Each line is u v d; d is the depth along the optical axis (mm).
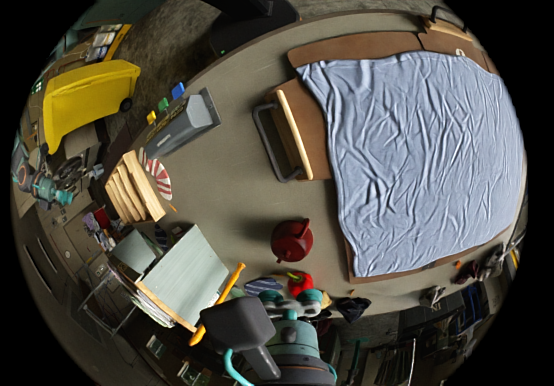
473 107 102
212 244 539
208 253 534
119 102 1254
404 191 253
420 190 238
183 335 3769
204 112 303
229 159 360
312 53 203
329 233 365
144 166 475
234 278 482
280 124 272
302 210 360
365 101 214
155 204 531
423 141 199
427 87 150
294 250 348
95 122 1665
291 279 436
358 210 306
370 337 2427
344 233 340
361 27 149
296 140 269
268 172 344
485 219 160
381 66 172
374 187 274
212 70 271
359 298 440
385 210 285
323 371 58
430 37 85
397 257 321
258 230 431
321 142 274
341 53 187
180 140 326
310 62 212
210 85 289
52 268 1211
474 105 98
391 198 270
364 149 252
